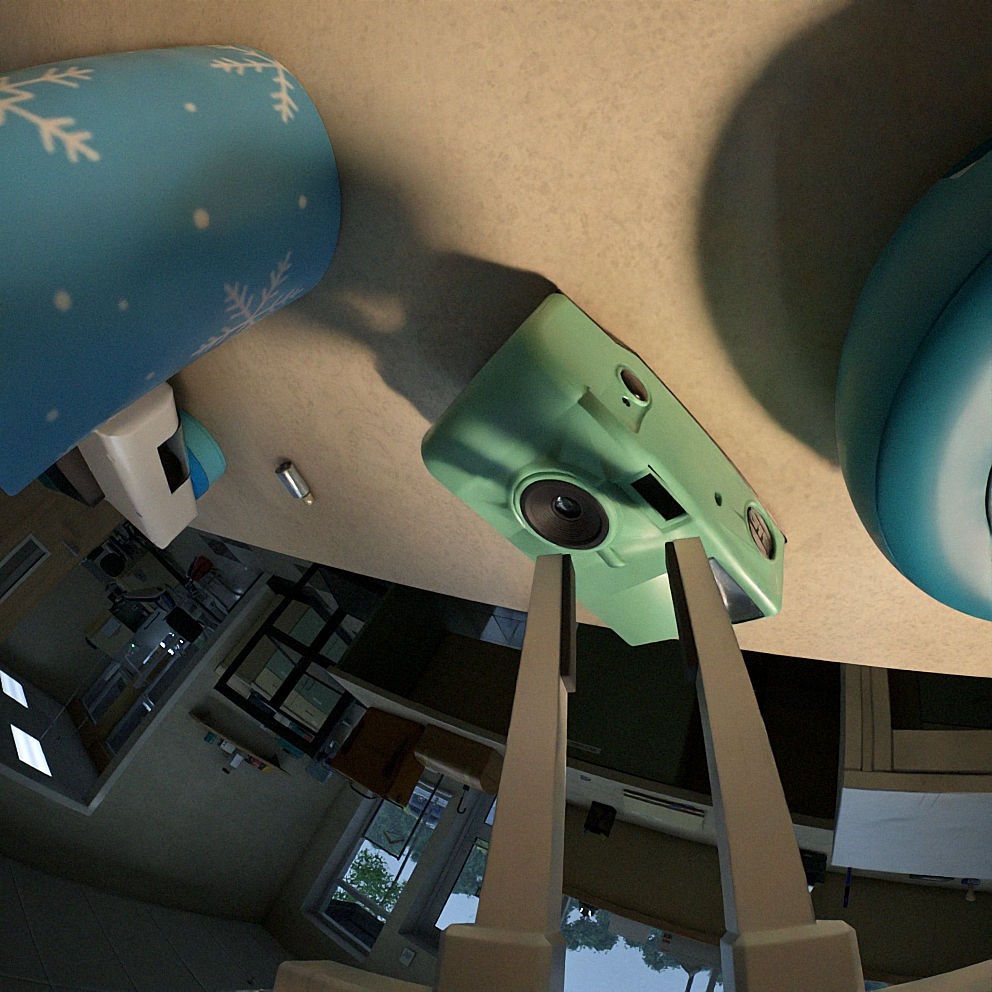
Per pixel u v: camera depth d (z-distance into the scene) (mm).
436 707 1985
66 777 4317
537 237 111
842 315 90
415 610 2090
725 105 72
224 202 88
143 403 179
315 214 116
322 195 115
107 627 5625
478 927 50
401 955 2931
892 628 146
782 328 100
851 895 1037
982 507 63
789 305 95
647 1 63
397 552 270
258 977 2363
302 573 3280
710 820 1056
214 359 213
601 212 100
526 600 244
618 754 1146
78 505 2126
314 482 255
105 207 64
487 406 112
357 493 241
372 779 1431
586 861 1432
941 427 58
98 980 1316
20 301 56
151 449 196
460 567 249
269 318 174
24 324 58
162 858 2596
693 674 79
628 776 1077
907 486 68
